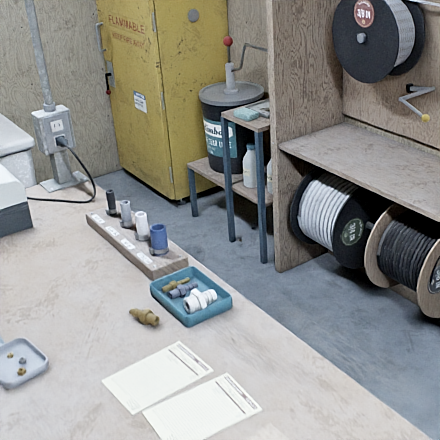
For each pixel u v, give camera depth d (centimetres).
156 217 367.9
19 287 150.6
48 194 190.4
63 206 183.4
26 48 365.3
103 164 416.5
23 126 380.1
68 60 380.5
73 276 153.0
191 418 112.7
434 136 258.4
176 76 344.2
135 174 399.6
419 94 245.6
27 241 168.2
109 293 146.2
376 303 288.6
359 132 288.1
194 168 347.1
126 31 350.2
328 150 274.1
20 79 369.6
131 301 143.1
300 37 269.6
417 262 243.8
